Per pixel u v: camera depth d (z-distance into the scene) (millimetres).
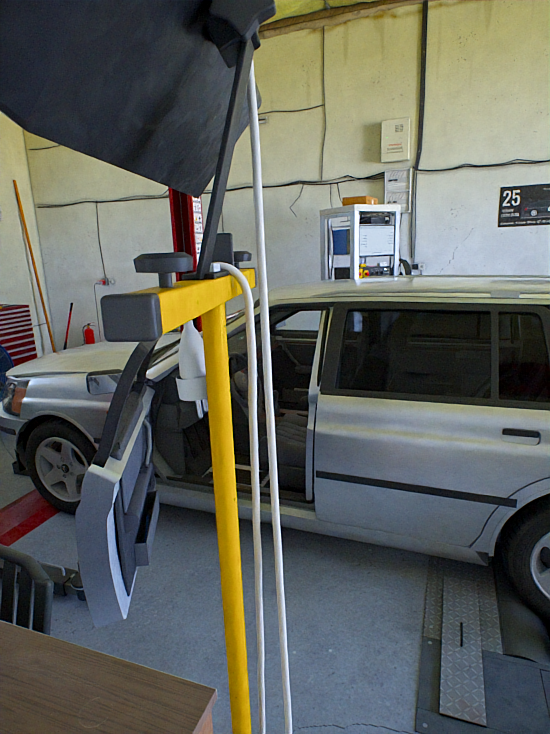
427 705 1691
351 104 5420
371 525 2297
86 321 7490
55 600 2290
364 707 1697
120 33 225
